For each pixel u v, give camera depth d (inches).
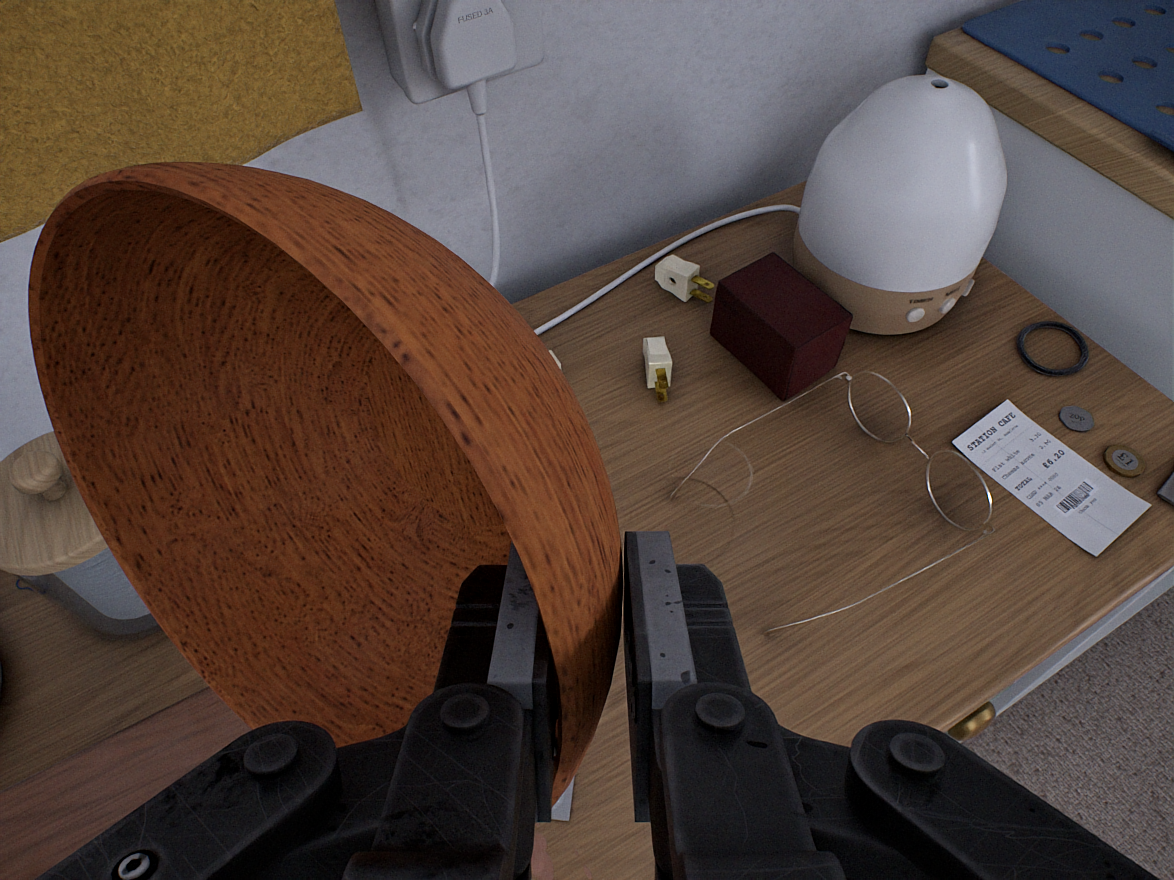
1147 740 44.74
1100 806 42.81
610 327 22.59
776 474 19.51
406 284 3.64
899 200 18.67
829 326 19.58
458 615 4.27
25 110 11.71
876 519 18.68
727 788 2.93
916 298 20.47
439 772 3.02
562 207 23.92
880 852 2.94
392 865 2.43
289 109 13.62
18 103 11.60
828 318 19.75
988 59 24.55
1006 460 19.53
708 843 2.72
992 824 2.77
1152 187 21.46
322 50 13.29
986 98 24.73
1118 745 44.64
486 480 3.47
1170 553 17.91
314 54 13.26
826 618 17.28
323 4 12.78
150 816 2.84
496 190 22.22
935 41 25.45
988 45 24.99
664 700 3.58
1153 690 46.39
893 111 18.44
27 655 17.31
